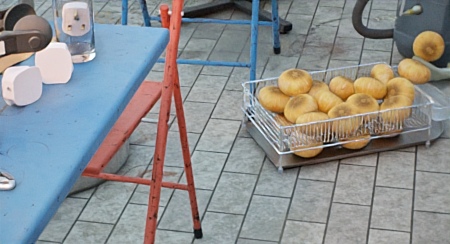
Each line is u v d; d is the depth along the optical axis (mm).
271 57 3238
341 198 2433
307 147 2564
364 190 2466
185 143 2073
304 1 3721
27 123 1200
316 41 3359
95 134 1176
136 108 1882
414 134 2715
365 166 2576
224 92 2997
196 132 2761
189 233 2299
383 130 2673
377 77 2753
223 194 2456
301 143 2566
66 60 1291
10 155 1127
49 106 1242
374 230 2302
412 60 2733
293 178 2524
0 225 994
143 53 1395
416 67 2710
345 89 2708
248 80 3075
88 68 1349
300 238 2276
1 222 1000
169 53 1835
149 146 2689
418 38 2973
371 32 3119
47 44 981
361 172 2548
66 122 1201
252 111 2801
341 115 2552
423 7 3030
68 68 1297
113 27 1487
